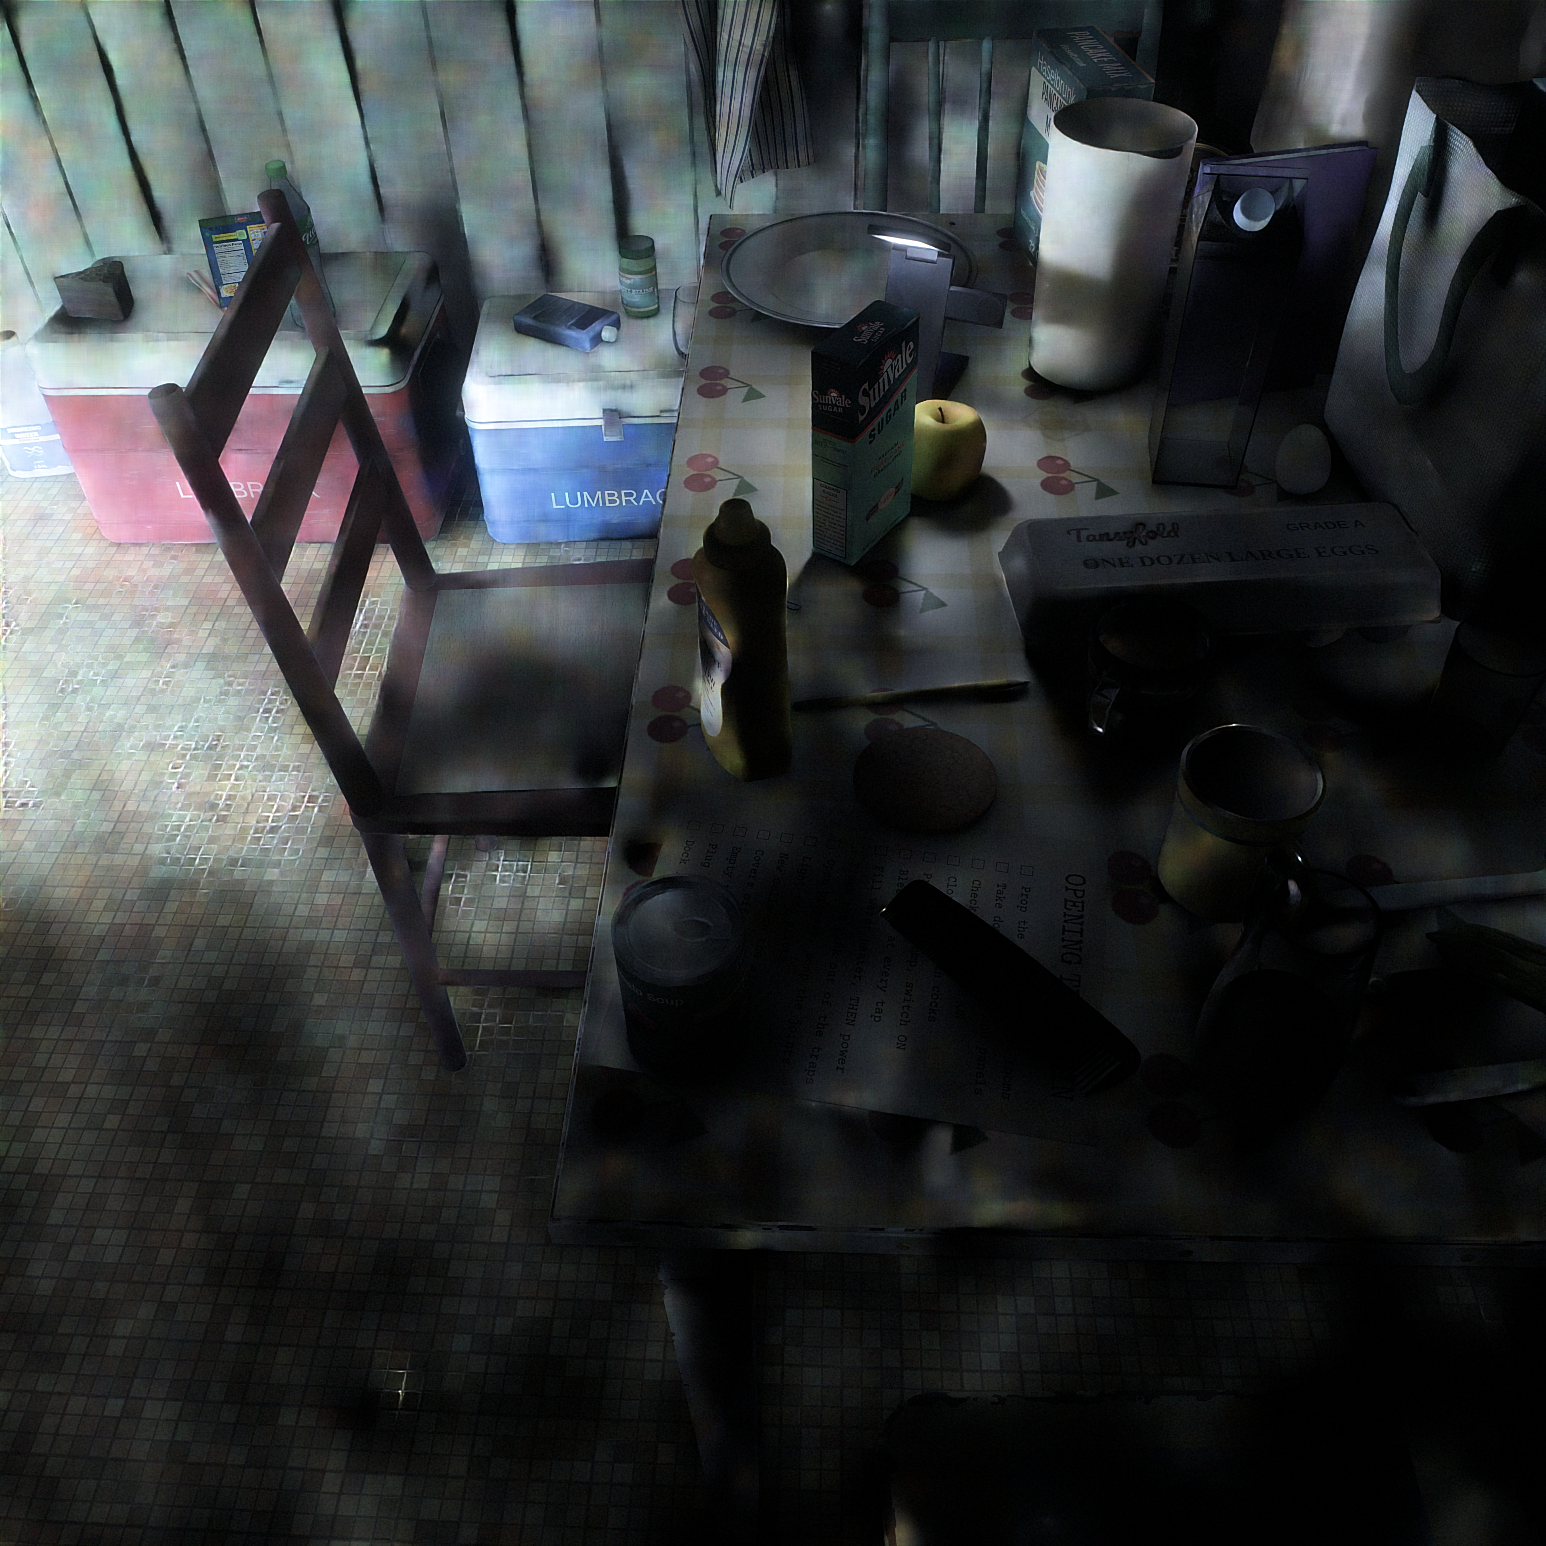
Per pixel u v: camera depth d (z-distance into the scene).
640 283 2.253
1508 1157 0.723
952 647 1.018
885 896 0.856
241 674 2.153
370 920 1.807
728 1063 0.762
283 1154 1.571
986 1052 0.776
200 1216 1.519
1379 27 1.066
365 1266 1.476
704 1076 0.758
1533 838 0.877
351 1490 1.317
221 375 1.100
